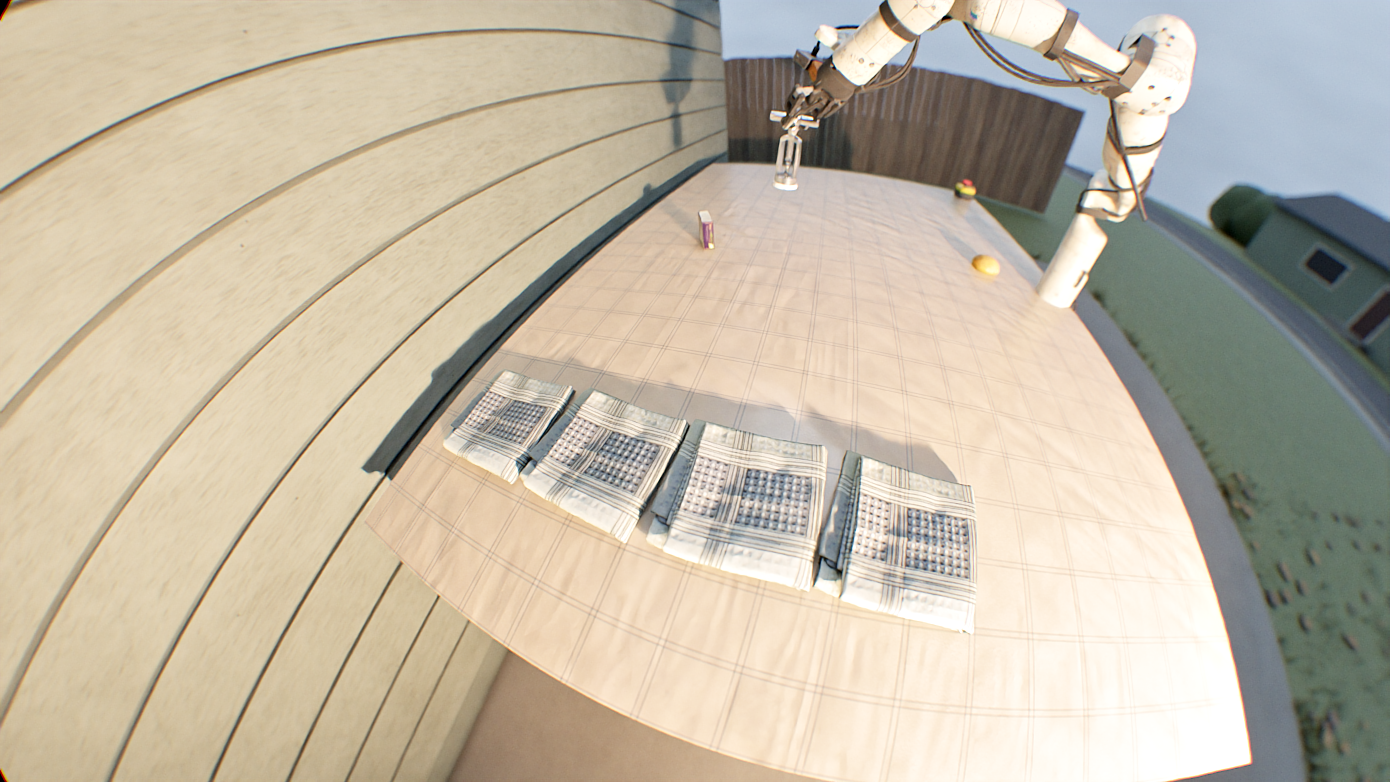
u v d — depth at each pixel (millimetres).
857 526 309
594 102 823
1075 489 304
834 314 577
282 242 272
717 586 307
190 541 175
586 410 445
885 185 1168
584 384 509
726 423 439
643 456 392
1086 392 403
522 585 312
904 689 218
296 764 229
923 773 165
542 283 869
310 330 345
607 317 624
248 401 264
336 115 276
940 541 286
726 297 634
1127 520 256
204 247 173
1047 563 258
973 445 375
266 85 169
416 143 422
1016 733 163
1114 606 202
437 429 472
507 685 849
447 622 672
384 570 508
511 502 381
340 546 417
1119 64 139
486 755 680
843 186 1138
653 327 589
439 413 631
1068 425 368
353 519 452
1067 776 119
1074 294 538
